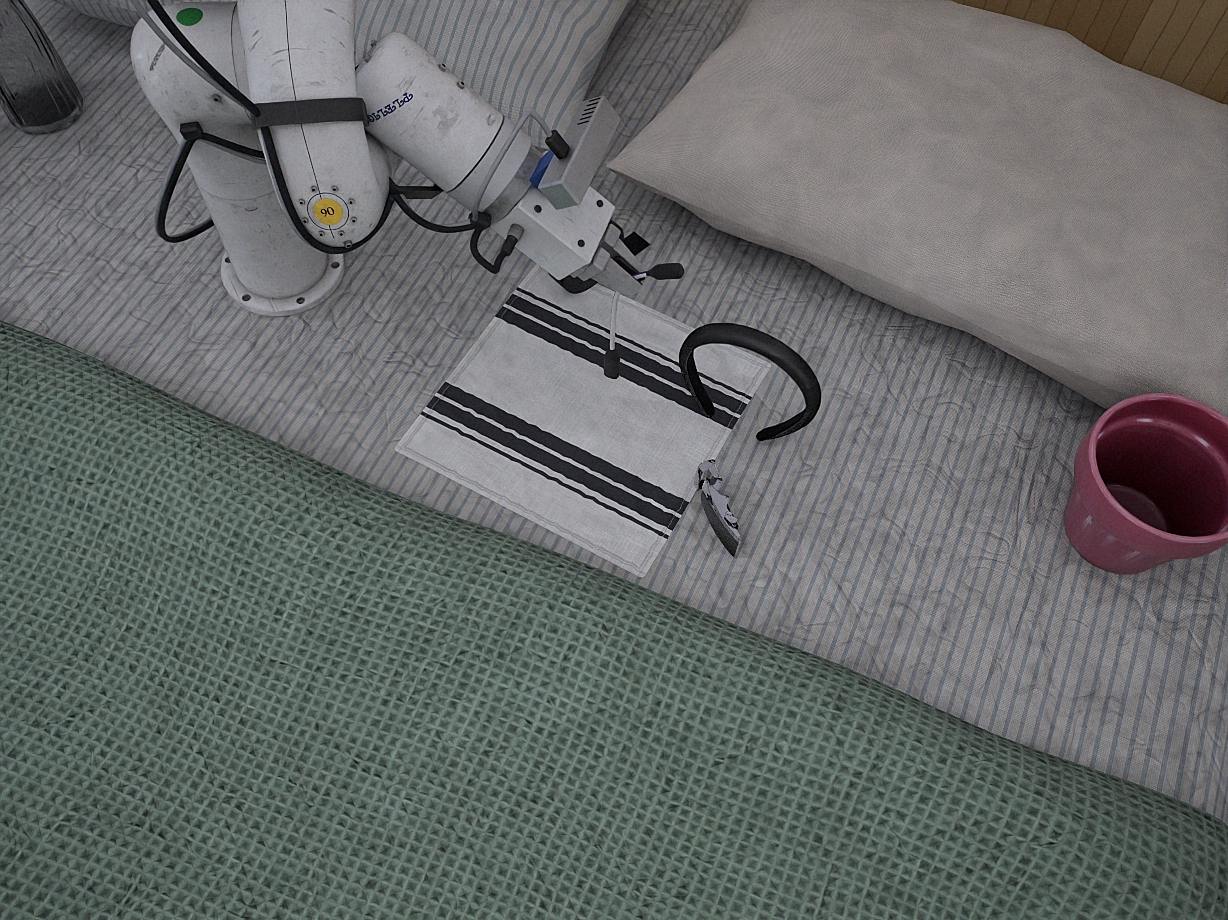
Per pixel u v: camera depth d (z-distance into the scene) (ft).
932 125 3.595
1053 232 3.395
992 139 3.570
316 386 3.647
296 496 3.180
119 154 4.127
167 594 3.201
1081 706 3.164
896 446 3.572
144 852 2.887
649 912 2.832
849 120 3.621
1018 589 3.336
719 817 2.910
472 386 3.654
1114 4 4.339
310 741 3.029
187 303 3.802
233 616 3.158
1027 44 3.801
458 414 3.600
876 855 2.850
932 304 3.539
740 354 3.735
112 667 3.125
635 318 3.801
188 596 3.189
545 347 3.736
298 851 2.894
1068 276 3.335
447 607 3.054
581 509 3.439
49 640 3.160
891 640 3.250
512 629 3.031
